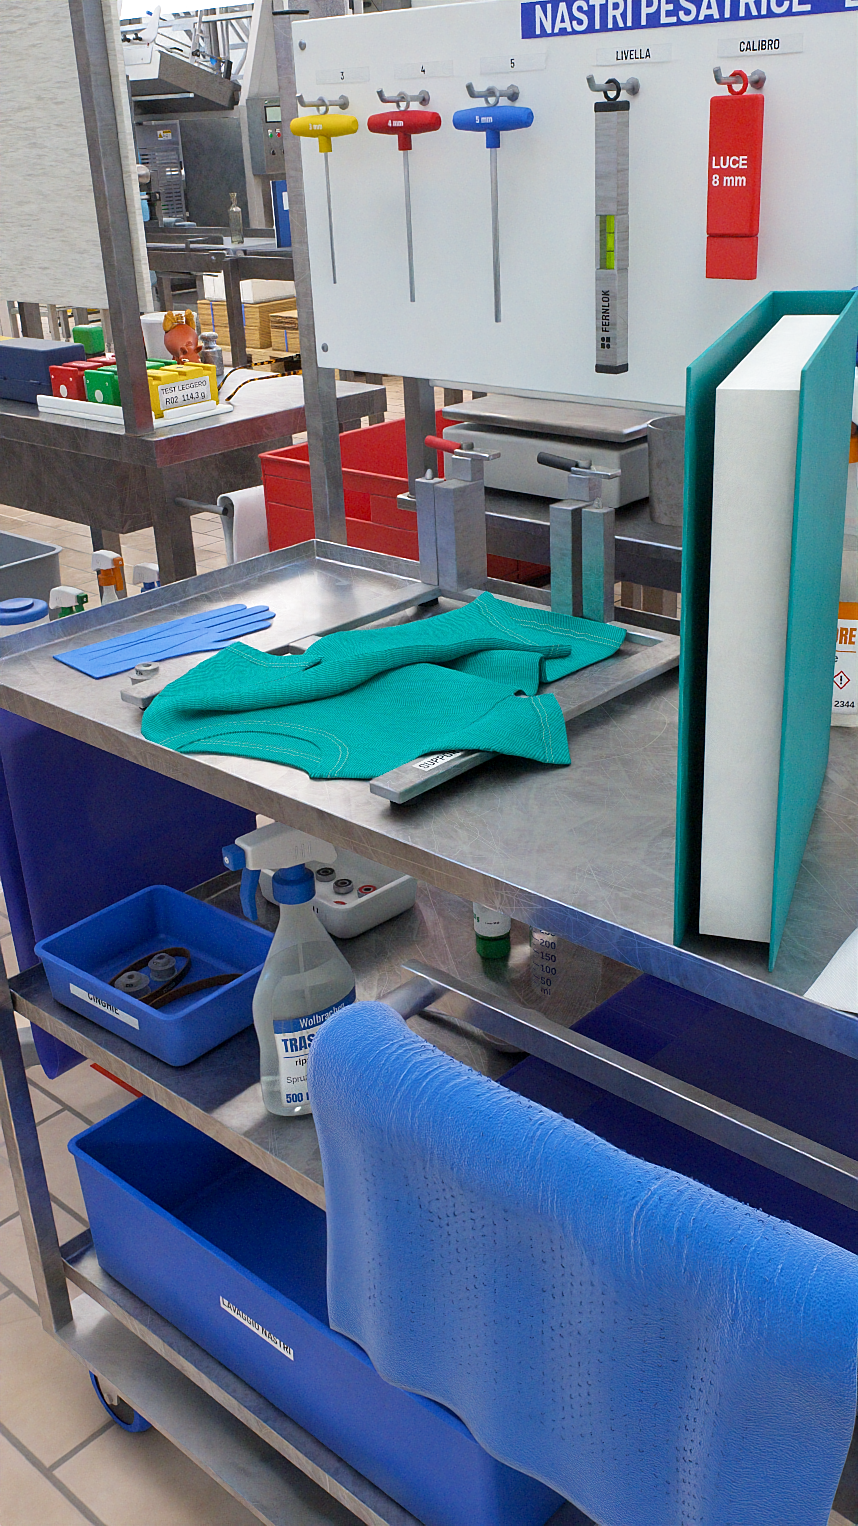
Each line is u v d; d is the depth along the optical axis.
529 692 1.167
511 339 1.289
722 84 1.025
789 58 1.036
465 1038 1.314
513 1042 0.857
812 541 0.765
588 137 1.169
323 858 1.167
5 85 1.998
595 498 1.260
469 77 1.228
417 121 1.235
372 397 2.260
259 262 4.409
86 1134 1.486
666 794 0.996
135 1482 1.529
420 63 1.257
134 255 1.929
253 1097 1.250
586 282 1.216
